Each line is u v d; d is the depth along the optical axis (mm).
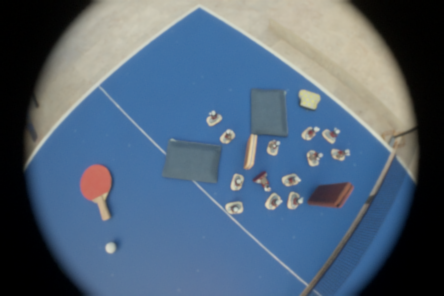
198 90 808
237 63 846
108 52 1786
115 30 1868
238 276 626
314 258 640
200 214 680
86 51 1800
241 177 708
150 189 701
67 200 685
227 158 733
